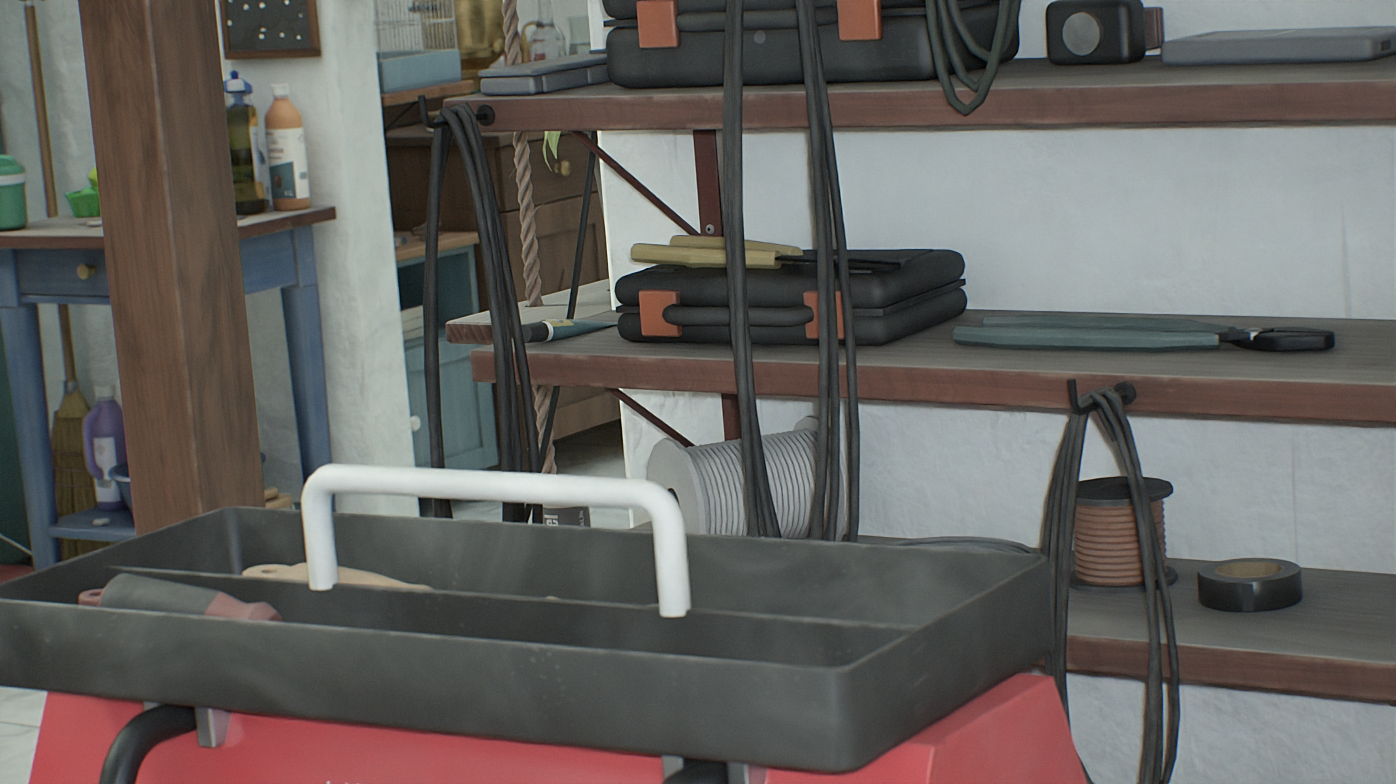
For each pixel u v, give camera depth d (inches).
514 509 78.82
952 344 76.05
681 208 86.13
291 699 55.05
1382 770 77.43
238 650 55.48
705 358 76.81
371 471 57.97
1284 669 69.80
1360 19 74.06
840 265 72.37
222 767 58.42
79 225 242.78
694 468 80.64
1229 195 76.84
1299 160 75.62
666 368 77.47
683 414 87.41
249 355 89.93
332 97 242.14
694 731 50.65
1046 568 55.15
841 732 49.25
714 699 50.32
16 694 226.97
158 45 86.41
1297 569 74.14
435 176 78.14
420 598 58.06
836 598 57.92
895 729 50.43
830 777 51.55
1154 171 77.86
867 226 82.90
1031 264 80.34
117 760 57.15
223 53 247.69
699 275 78.73
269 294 249.72
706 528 80.96
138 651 56.76
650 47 77.53
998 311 80.61
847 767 49.40
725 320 77.13
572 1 315.60
